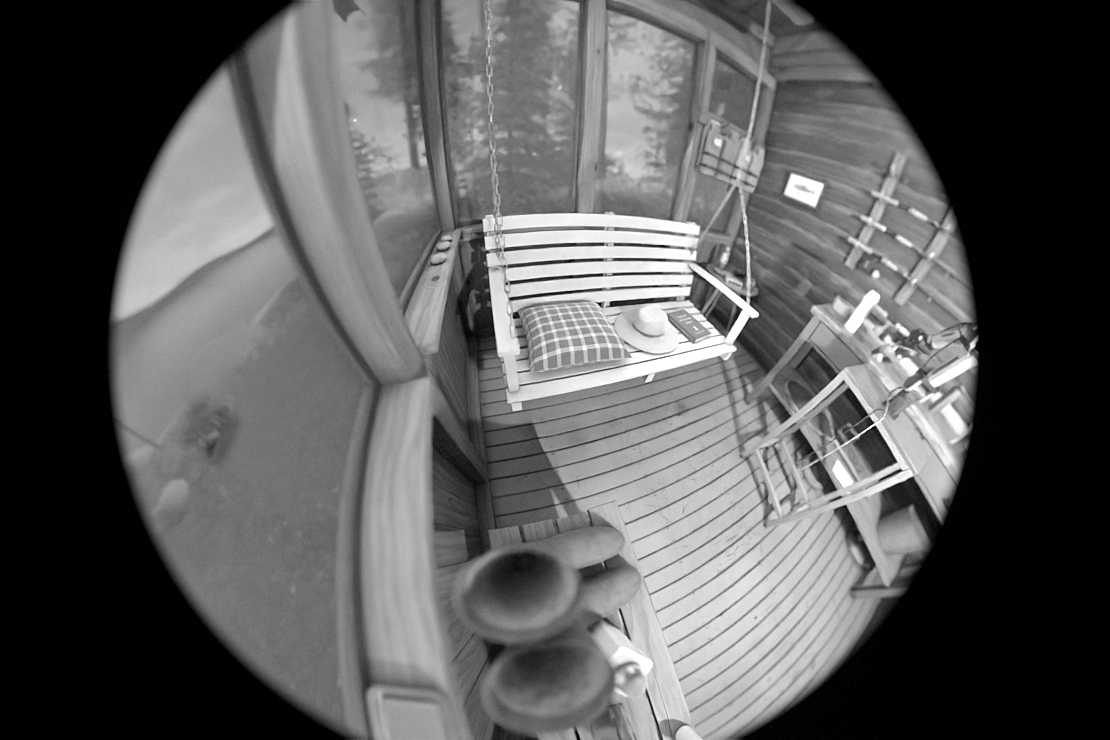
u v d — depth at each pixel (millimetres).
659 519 803
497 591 229
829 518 545
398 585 155
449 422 568
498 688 89
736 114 801
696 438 1080
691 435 1097
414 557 185
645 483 935
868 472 476
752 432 1058
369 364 330
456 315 1299
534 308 994
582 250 991
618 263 1060
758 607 392
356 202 207
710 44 397
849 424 617
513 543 458
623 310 1158
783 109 550
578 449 1079
